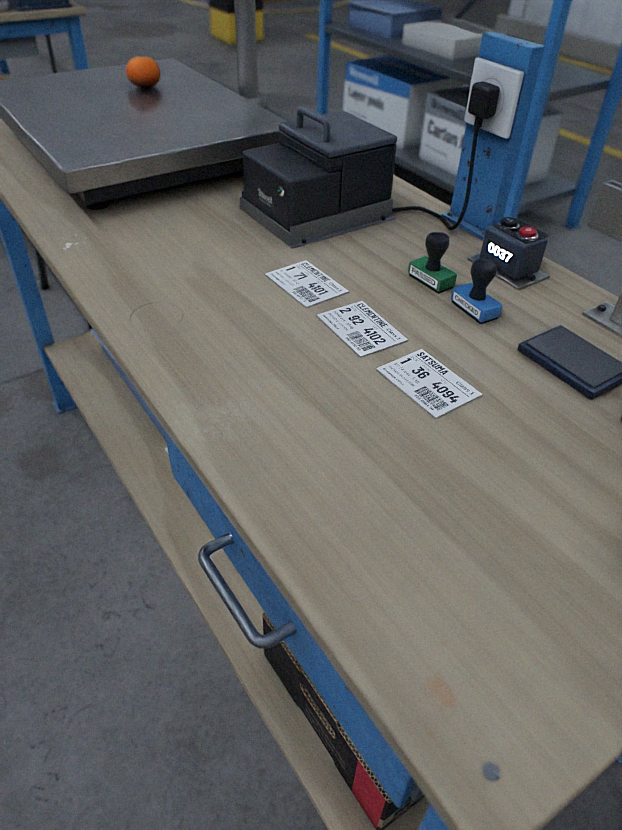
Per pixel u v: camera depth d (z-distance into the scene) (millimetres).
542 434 660
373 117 2930
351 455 631
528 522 575
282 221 943
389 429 660
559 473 620
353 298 845
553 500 595
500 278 890
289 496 590
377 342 769
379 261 920
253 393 697
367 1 2804
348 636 489
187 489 751
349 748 813
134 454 1342
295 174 905
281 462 622
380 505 585
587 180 2533
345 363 740
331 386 709
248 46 1195
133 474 1301
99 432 1388
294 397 694
